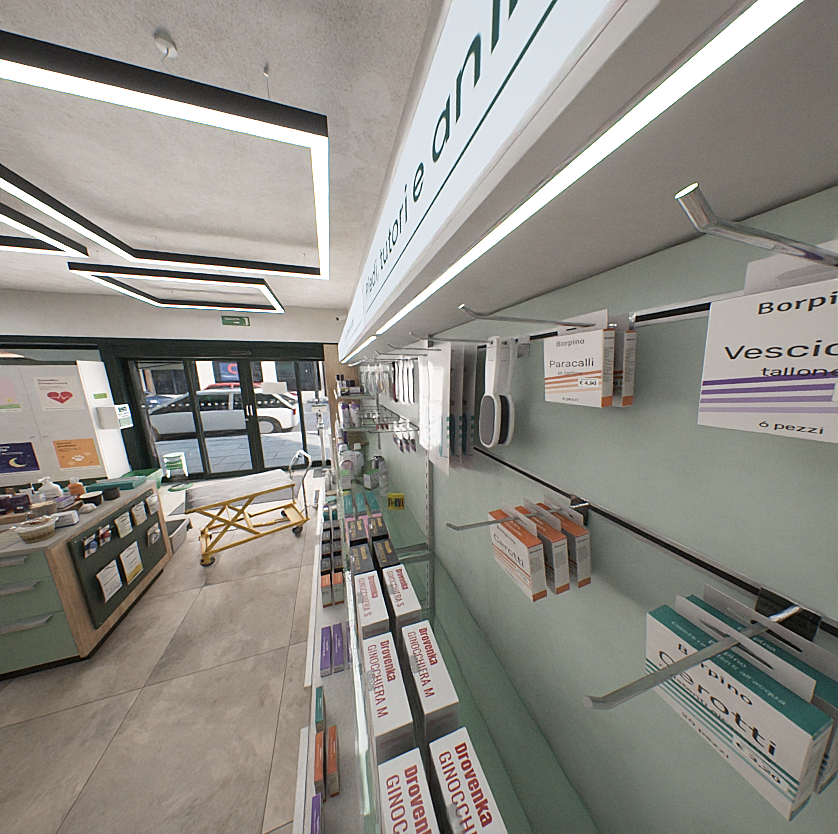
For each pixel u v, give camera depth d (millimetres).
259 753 984
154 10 643
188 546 2180
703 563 223
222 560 2011
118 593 1446
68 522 1269
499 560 341
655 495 254
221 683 1209
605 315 230
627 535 282
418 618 463
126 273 1917
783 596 184
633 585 280
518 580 306
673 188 161
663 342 239
